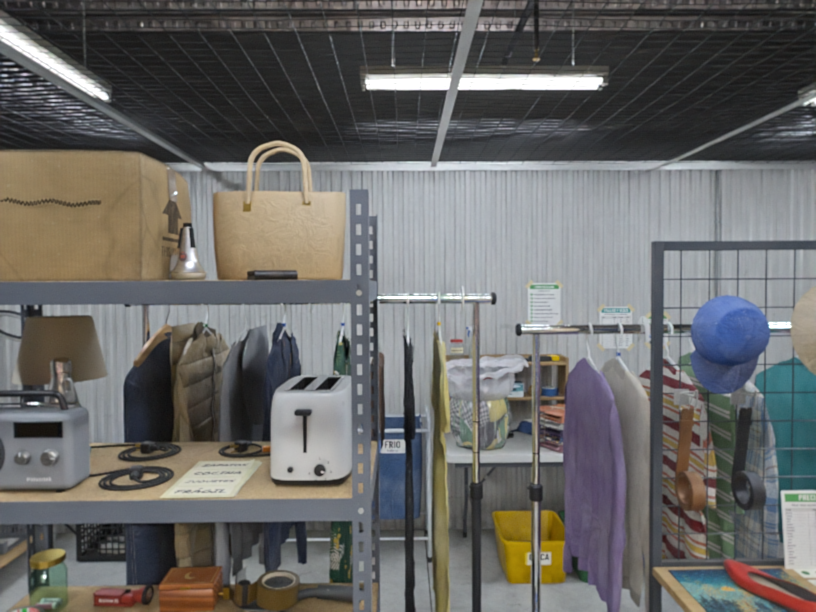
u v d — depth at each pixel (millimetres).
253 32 3896
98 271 1160
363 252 1103
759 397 1665
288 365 1863
